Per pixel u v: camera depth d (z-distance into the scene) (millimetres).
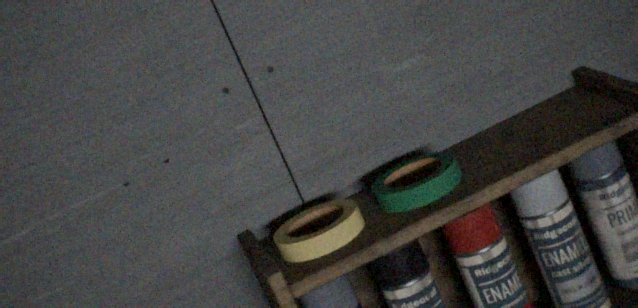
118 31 1600
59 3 1578
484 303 1625
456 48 1703
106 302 1661
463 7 1695
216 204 1669
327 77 1671
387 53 1683
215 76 1638
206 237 1675
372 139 1701
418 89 1702
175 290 1678
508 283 1615
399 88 1696
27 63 1583
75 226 1634
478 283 1615
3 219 1612
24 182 1609
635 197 1684
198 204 1664
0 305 1631
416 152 1718
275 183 1682
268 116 1663
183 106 1636
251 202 1679
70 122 1608
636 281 1698
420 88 1702
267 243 1668
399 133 1707
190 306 1687
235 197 1673
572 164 1667
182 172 1651
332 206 1622
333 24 1660
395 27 1679
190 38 1622
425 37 1691
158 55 1617
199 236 1672
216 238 1678
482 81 1720
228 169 1664
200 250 1676
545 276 1665
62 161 1615
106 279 1655
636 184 1710
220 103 1646
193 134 1646
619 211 1669
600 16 1740
